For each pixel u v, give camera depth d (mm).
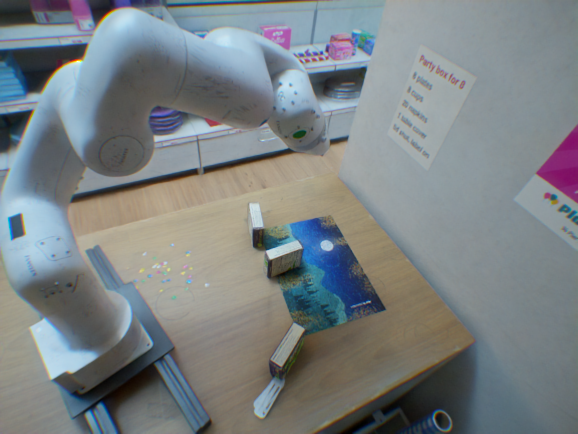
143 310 645
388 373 643
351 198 965
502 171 579
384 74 767
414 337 697
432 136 692
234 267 772
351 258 819
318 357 651
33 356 606
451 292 765
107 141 319
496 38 528
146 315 639
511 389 688
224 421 565
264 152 2397
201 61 326
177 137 2010
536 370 624
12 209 424
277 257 713
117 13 286
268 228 860
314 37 2368
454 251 724
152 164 2061
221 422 564
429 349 683
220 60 344
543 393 624
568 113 470
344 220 904
